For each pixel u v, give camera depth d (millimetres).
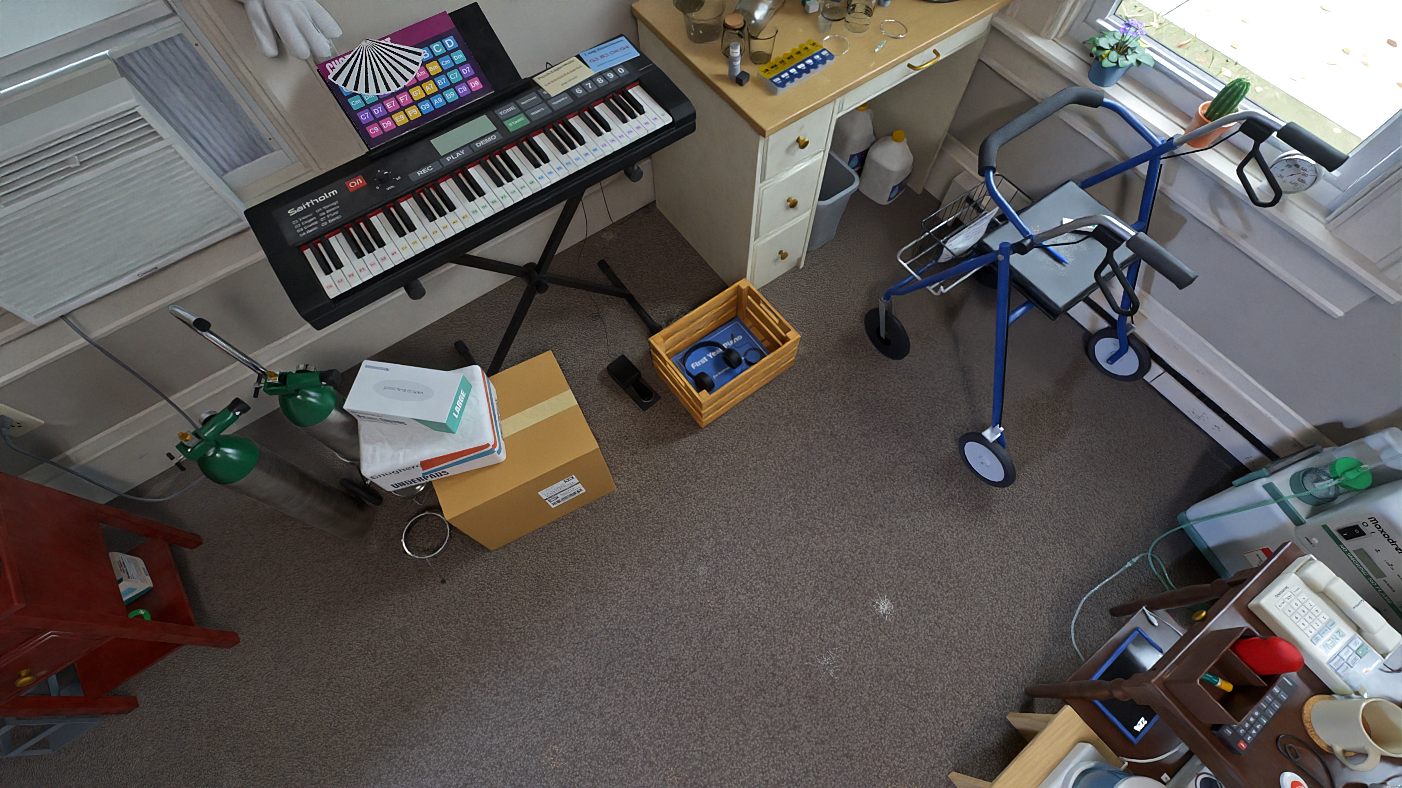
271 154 1499
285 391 1303
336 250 1285
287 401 1335
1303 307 1567
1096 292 1965
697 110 1708
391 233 1302
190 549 1835
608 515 1865
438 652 1710
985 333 2116
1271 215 1463
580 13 1655
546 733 1624
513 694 1664
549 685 1672
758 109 1504
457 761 1600
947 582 1774
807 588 1771
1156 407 1995
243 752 1613
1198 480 1892
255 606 1765
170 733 1633
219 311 1673
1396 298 1356
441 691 1669
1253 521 1547
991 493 1882
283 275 1246
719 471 1920
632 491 1896
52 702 1447
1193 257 1722
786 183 1750
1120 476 1900
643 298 2190
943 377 2048
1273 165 1427
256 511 1881
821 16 1647
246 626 1743
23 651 1249
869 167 2263
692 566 1800
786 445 1953
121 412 1723
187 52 1272
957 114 2105
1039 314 2146
